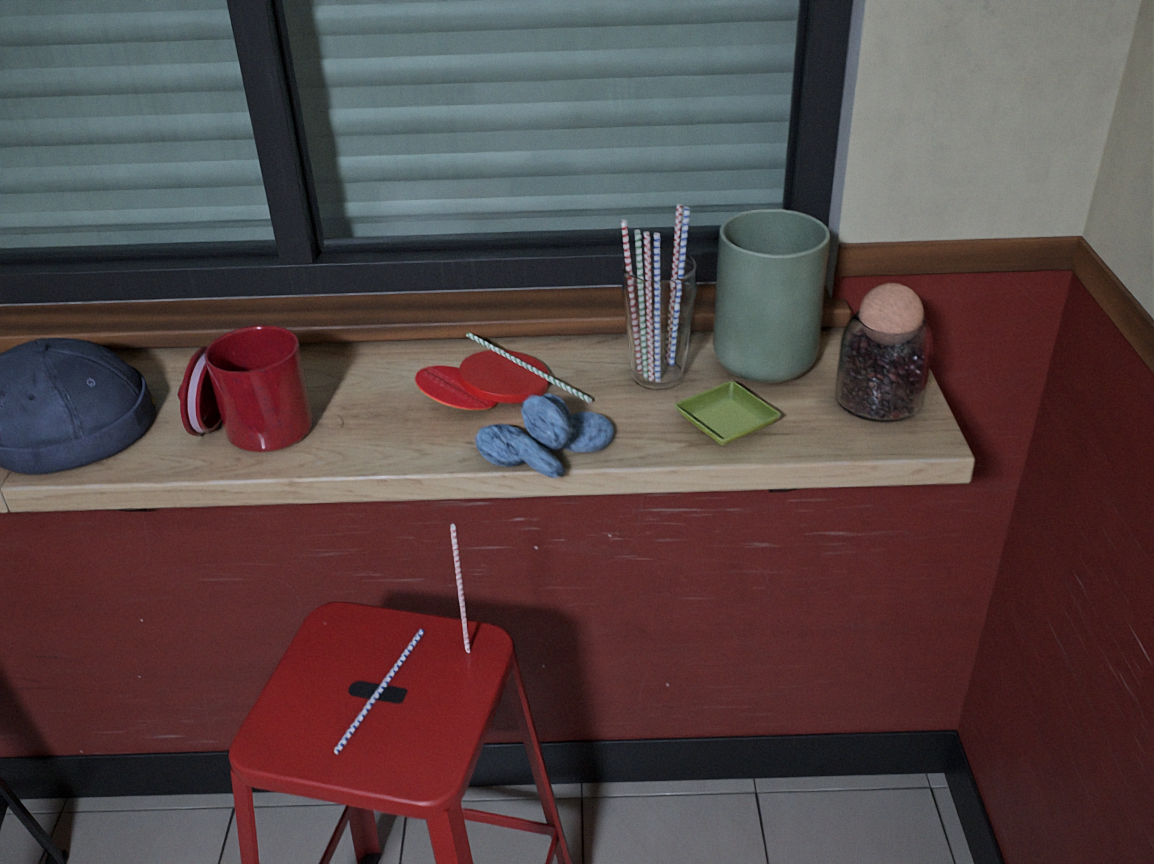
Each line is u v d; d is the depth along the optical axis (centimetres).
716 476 121.1
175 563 167.7
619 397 131.7
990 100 128.3
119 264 147.0
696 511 163.1
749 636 178.1
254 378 118.6
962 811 187.8
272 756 124.3
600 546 166.8
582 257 145.3
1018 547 161.9
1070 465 143.6
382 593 171.8
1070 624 145.1
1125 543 129.6
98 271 145.7
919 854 184.7
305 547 166.2
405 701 130.1
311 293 147.9
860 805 192.7
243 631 176.1
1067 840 148.1
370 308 144.5
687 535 165.7
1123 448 129.4
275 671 134.6
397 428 127.9
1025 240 137.8
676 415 128.4
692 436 125.0
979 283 142.0
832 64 131.2
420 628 139.6
